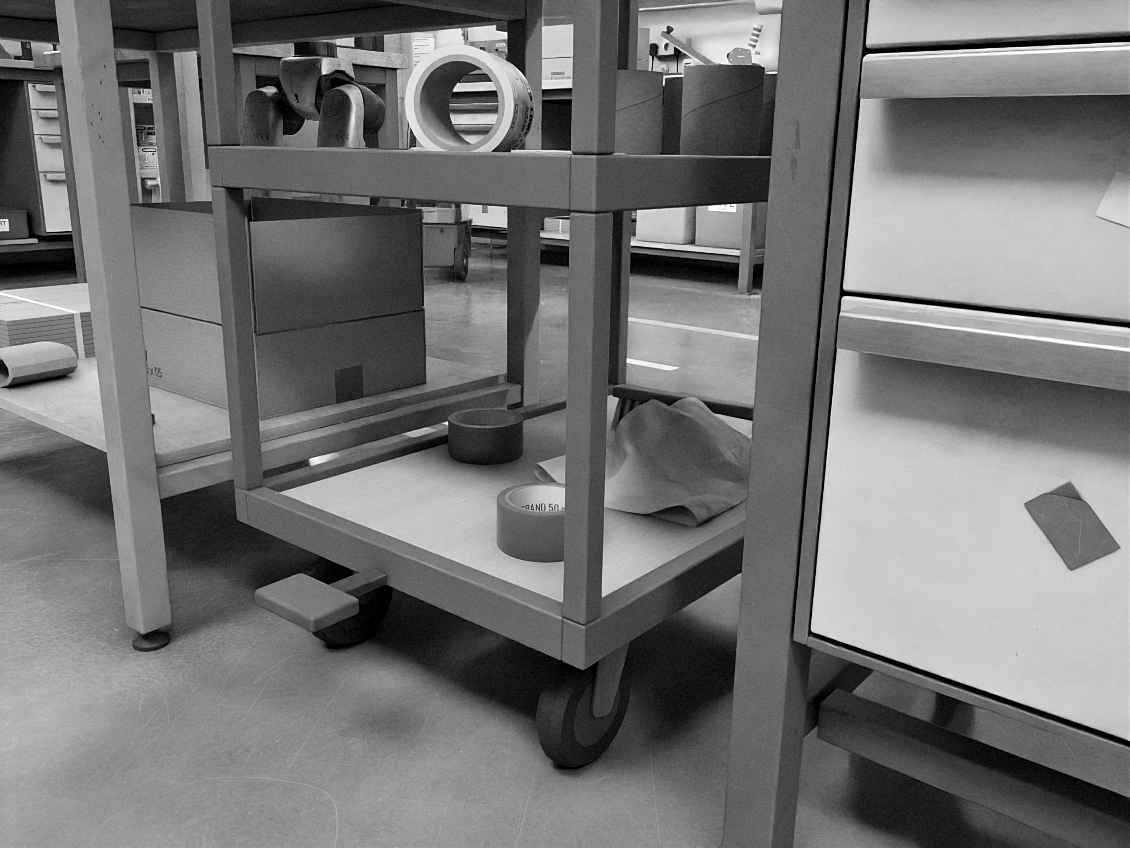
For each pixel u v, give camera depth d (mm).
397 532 1039
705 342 3147
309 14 1785
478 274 4709
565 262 5263
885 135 617
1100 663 597
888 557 672
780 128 663
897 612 676
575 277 748
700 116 1056
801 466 704
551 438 1383
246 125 2077
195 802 916
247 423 1103
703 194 834
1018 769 728
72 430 1289
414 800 925
